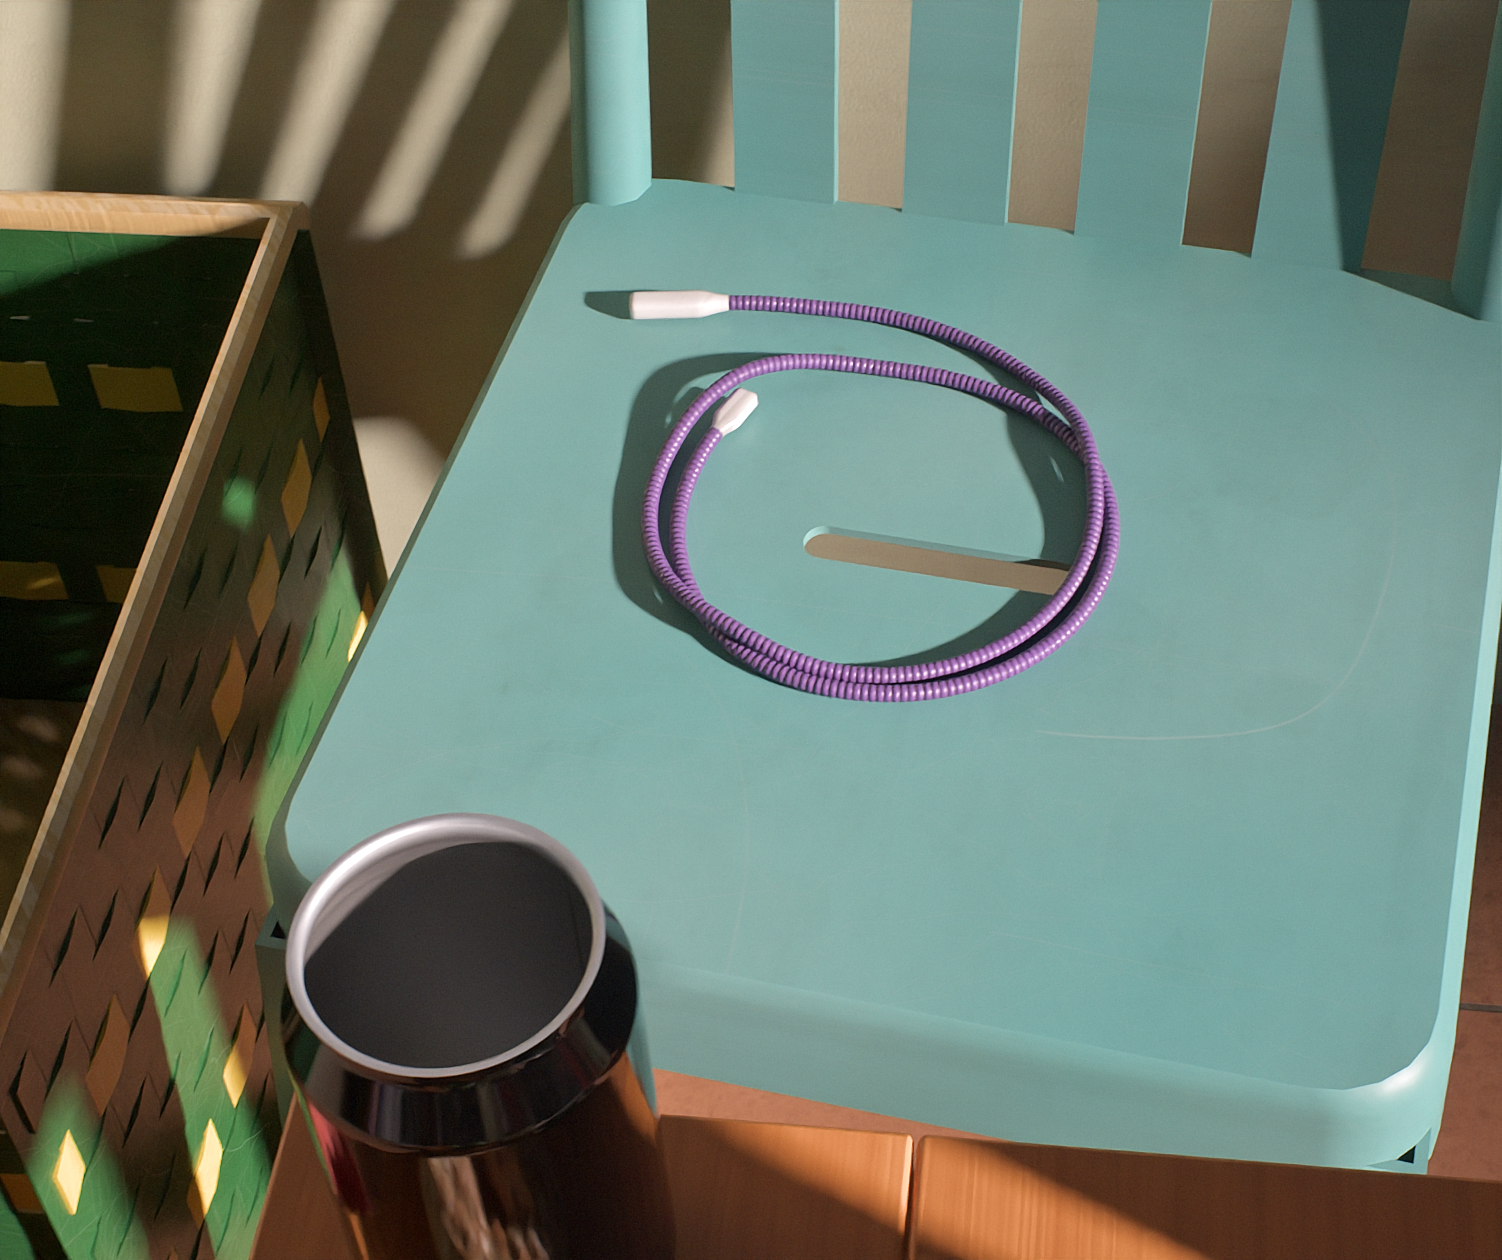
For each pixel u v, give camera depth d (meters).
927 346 1.009
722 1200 0.565
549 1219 0.485
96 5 1.209
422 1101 0.457
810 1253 0.556
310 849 0.863
